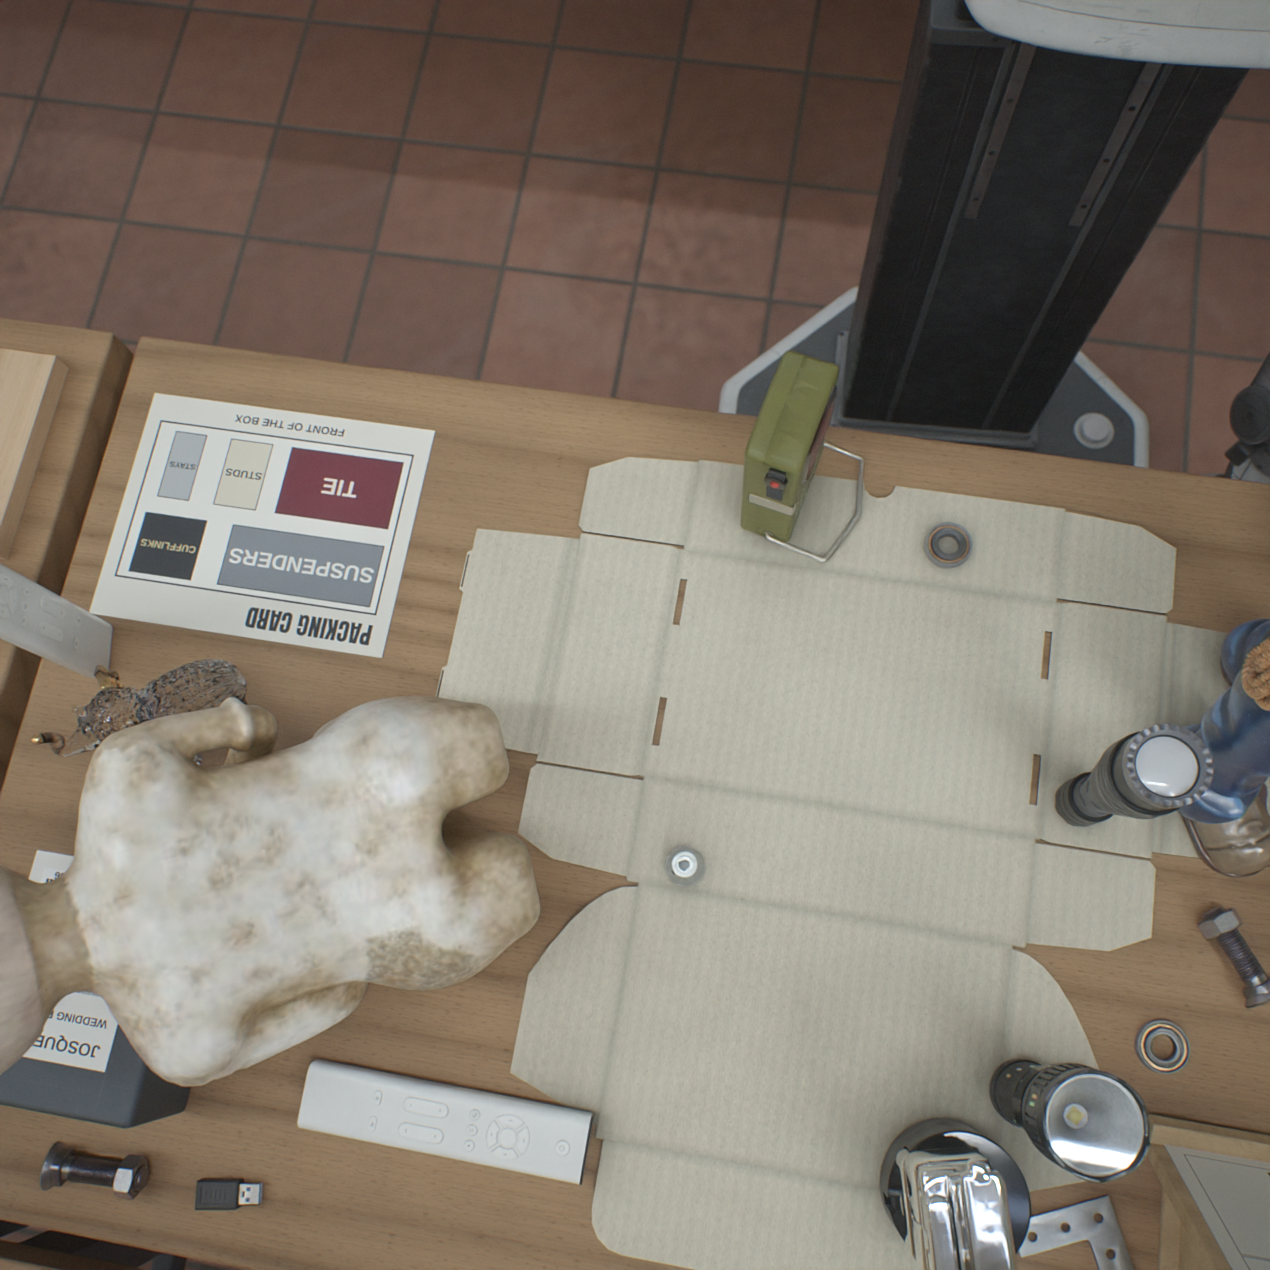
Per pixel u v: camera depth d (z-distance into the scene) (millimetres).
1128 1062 710
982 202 1017
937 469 813
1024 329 1205
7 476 826
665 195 1857
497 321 1814
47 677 806
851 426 1456
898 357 1289
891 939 732
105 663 799
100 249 1881
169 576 819
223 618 809
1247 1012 714
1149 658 769
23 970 536
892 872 742
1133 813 625
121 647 809
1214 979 720
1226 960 722
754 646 784
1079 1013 719
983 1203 562
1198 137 912
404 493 827
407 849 627
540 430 835
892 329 1235
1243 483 800
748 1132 708
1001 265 1103
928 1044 715
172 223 1887
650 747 770
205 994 576
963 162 971
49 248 1886
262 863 592
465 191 1876
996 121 916
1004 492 806
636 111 1899
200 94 1948
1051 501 803
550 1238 701
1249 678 610
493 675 788
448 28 1958
